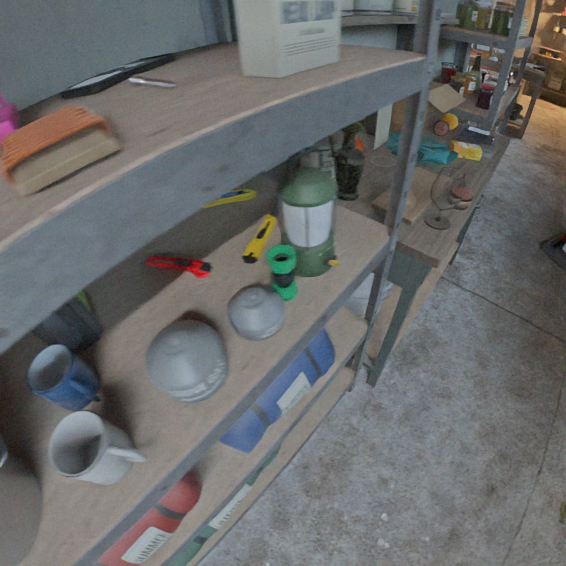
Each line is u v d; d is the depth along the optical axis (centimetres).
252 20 22.4
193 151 17.3
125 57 46.7
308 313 49.2
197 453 37.6
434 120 118.8
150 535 45.6
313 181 42.7
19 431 36.5
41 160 14.2
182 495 49.6
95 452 34.6
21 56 33.5
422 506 93.0
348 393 124.9
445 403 118.1
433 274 143.2
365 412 118.9
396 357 134.5
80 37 38.8
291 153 24.4
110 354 45.6
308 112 23.4
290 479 103.5
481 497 91.8
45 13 32.5
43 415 38.4
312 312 49.2
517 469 96.1
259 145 21.2
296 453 100.3
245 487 79.1
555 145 296.2
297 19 22.9
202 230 65.6
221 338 46.9
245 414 56.0
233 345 45.9
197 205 19.6
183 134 16.9
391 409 118.8
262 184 77.1
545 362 124.5
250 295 43.8
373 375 118.7
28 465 32.7
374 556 83.6
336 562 83.3
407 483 99.1
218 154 18.8
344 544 87.2
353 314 91.8
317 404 109.1
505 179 237.0
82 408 38.9
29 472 31.3
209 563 84.1
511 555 76.2
